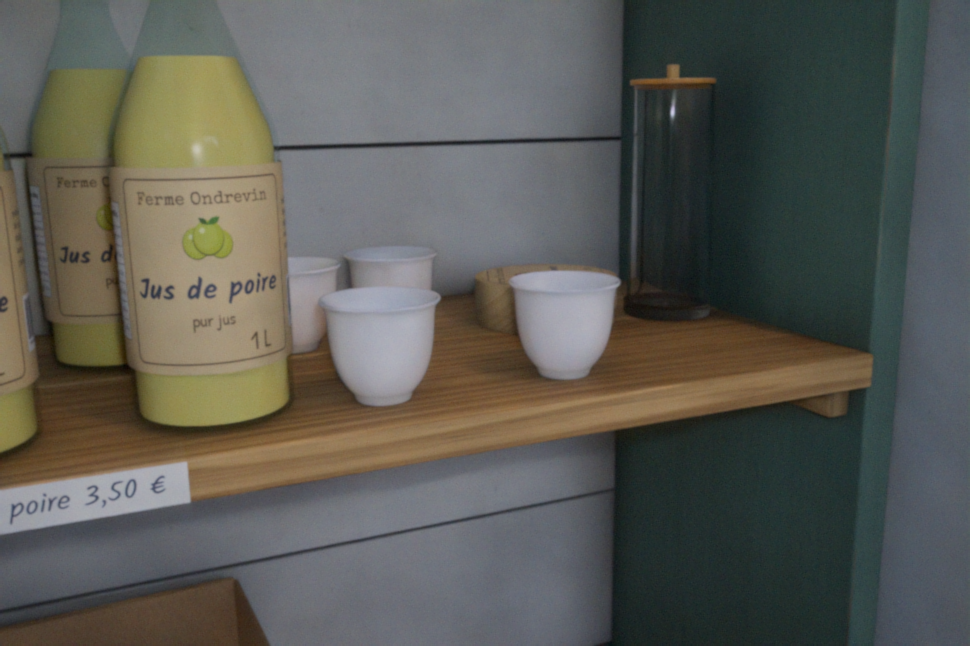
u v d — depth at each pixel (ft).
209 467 1.538
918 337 2.344
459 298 2.769
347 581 2.889
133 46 2.348
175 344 1.577
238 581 2.618
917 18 1.971
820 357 2.079
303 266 2.265
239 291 1.587
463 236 2.814
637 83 2.364
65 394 1.880
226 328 1.587
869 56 2.028
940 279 2.267
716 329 2.352
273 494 2.732
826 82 2.147
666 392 1.887
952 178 2.207
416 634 3.027
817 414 2.285
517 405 1.772
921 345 2.338
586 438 3.140
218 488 1.552
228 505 2.684
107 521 2.555
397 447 1.669
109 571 2.584
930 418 2.336
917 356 2.353
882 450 2.187
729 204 2.504
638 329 2.363
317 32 2.522
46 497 1.439
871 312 2.097
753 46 2.356
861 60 2.049
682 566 2.886
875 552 2.247
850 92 2.086
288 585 2.812
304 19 2.502
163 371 1.593
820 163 2.190
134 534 2.591
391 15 2.594
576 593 3.256
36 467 1.493
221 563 2.710
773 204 2.349
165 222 1.531
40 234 1.982
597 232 2.999
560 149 2.887
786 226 2.315
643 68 2.799
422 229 2.757
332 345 1.751
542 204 2.900
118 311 1.991
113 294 1.980
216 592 2.604
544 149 2.865
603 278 1.995
